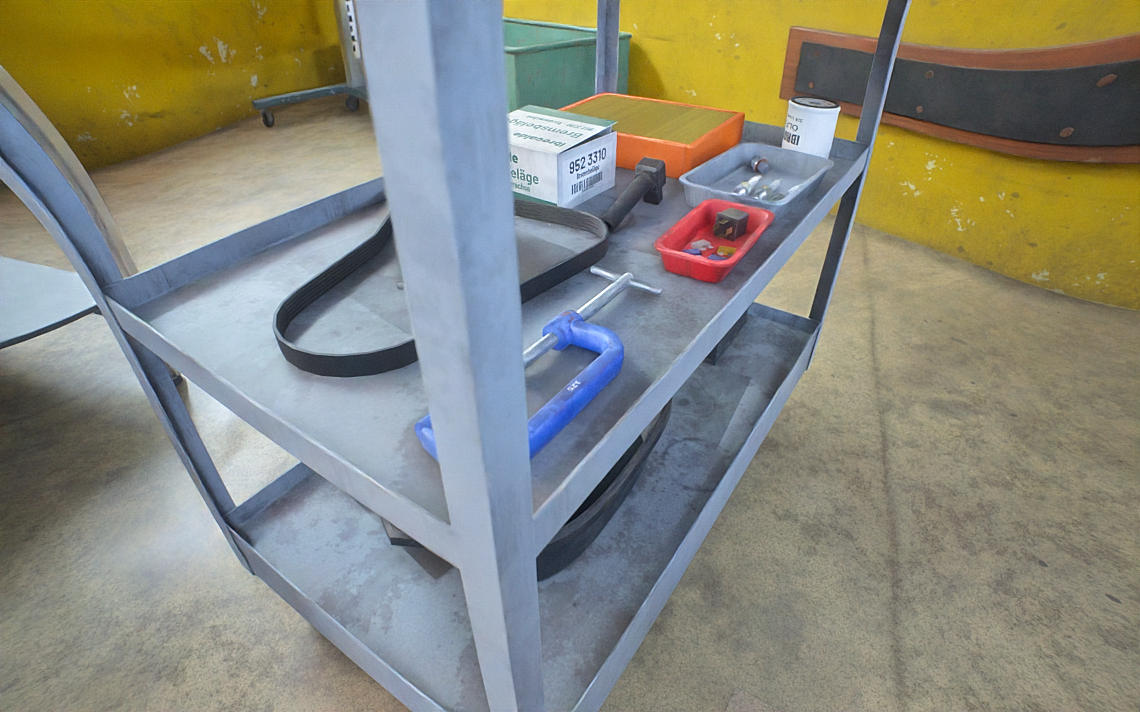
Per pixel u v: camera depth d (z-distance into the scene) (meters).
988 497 1.031
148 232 1.973
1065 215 1.570
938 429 1.180
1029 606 0.858
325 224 0.696
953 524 0.984
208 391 0.441
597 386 0.432
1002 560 0.922
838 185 0.741
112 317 0.511
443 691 0.580
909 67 1.639
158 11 2.672
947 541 0.956
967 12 1.544
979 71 1.525
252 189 2.285
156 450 1.121
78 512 0.996
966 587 0.883
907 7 0.752
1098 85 1.405
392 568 0.695
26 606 0.866
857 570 0.917
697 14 2.119
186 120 2.880
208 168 2.523
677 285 0.579
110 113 2.554
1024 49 1.472
